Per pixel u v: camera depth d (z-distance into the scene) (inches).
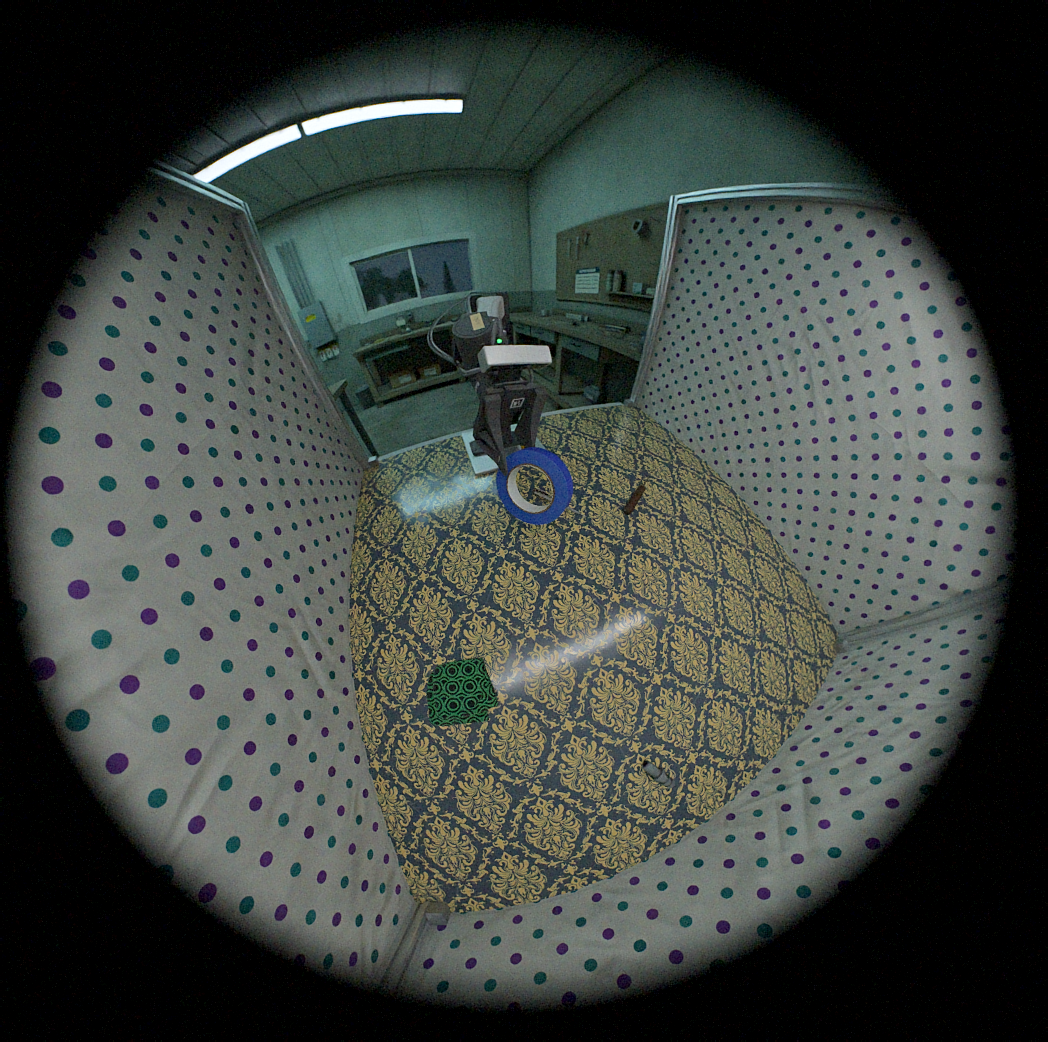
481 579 16.67
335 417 19.60
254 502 8.57
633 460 23.80
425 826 5.76
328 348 81.87
